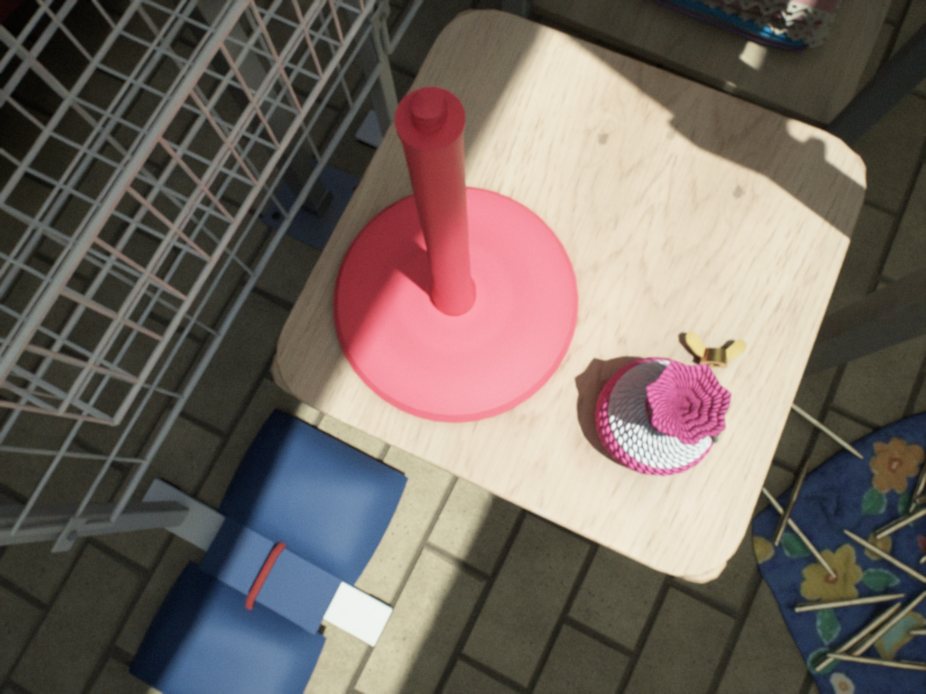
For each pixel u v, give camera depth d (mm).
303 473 791
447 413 404
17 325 352
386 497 804
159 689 760
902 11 989
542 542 838
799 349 416
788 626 802
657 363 370
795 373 413
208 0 536
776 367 414
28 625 838
